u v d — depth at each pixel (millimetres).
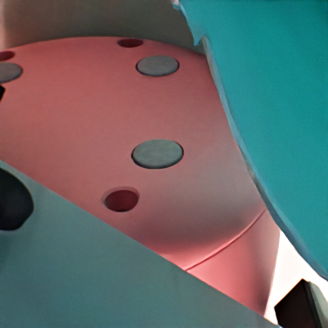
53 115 150
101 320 59
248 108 82
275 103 100
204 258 131
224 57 81
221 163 139
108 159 138
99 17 189
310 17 165
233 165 140
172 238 127
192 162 138
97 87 160
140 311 63
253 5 128
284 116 101
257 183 72
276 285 248
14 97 156
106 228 70
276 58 120
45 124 148
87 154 139
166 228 128
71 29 189
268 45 120
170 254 127
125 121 149
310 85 129
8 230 59
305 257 75
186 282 72
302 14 162
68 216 67
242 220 136
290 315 162
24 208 60
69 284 59
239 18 108
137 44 181
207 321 70
